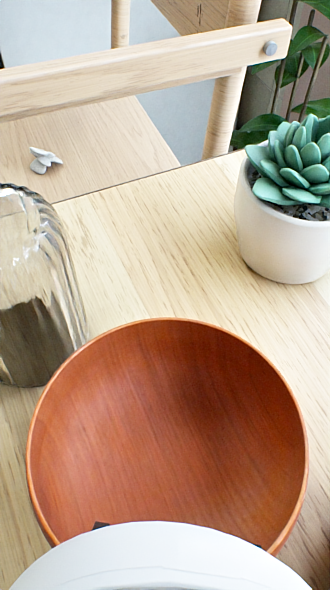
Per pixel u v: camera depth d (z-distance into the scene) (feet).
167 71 1.326
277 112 4.054
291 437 0.727
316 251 0.930
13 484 0.797
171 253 1.109
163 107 3.944
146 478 0.785
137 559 0.291
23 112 1.325
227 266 1.091
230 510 0.751
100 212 1.182
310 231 0.887
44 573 0.301
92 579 0.199
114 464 0.795
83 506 0.734
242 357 0.785
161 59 1.291
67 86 1.242
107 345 0.779
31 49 3.137
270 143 0.935
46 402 0.702
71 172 2.153
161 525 0.344
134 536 0.323
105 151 2.249
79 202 1.200
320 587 0.722
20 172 2.143
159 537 0.320
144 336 0.804
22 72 1.189
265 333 0.987
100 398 0.823
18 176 2.127
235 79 1.554
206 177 1.271
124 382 0.843
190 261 1.096
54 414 0.746
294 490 0.675
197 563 0.292
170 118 4.059
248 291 1.050
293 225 0.885
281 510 0.689
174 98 3.928
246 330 0.990
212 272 1.079
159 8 1.948
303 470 0.641
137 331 0.785
